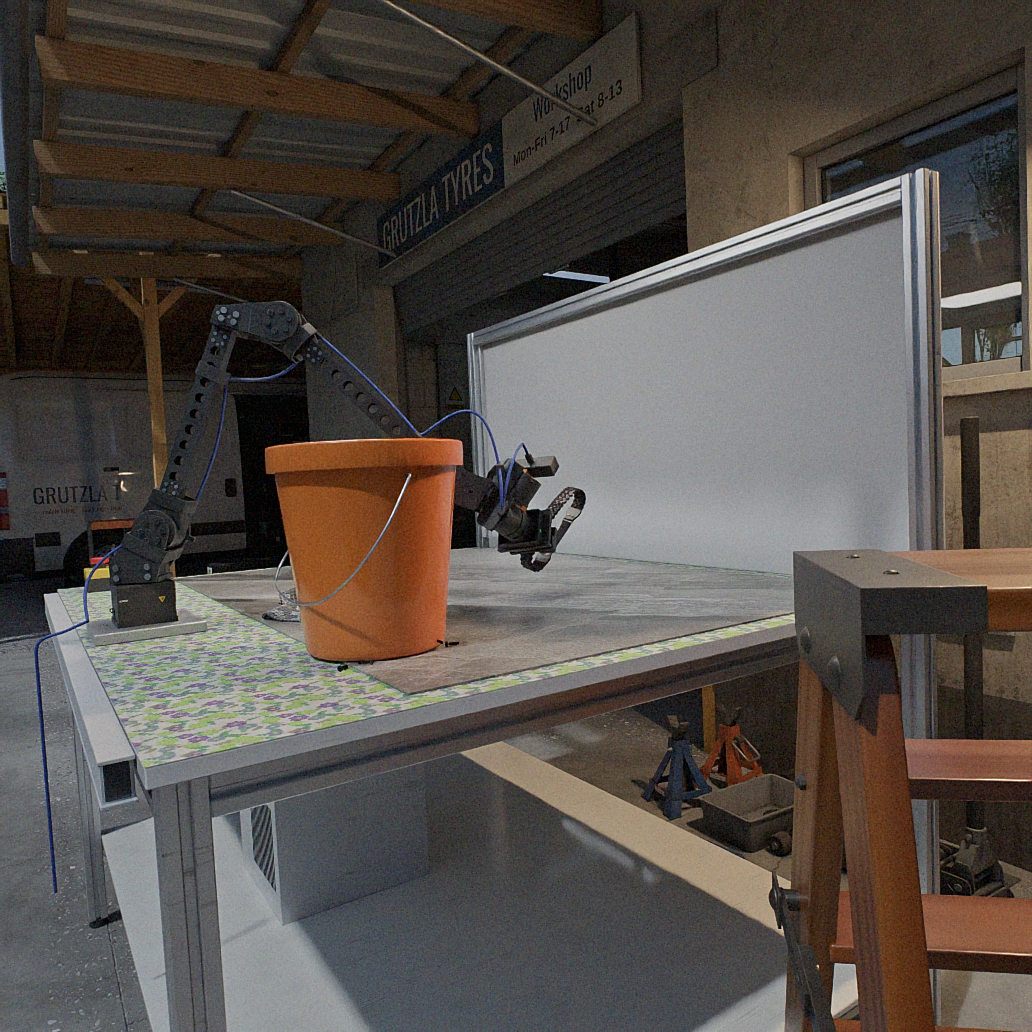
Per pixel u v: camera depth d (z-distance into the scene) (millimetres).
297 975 1340
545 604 1331
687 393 1789
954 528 2094
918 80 2093
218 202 5228
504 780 2171
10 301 7827
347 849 1565
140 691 877
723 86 2659
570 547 2207
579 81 3262
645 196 3302
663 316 1837
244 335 1273
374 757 760
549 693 858
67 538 8185
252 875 1675
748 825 2142
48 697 4209
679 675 997
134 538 1213
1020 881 1942
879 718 546
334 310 6027
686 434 1801
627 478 1984
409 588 960
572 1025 1187
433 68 3756
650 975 1297
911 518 1321
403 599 957
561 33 3117
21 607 7833
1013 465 1958
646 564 1843
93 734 735
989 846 1766
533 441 2327
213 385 1242
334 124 4246
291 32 3233
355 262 5564
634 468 1959
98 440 8374
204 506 8840
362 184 4756
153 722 755
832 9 2294
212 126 4091
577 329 2114
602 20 3163
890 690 549
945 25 2023
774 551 1613
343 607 945
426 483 958
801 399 1534
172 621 1246
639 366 1918
